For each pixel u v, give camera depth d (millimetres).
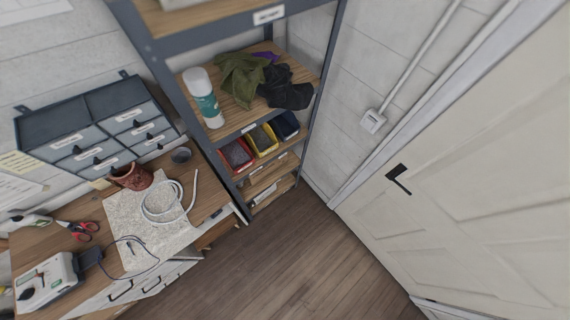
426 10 520
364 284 1535
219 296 1459
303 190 1923
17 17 470
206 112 582
